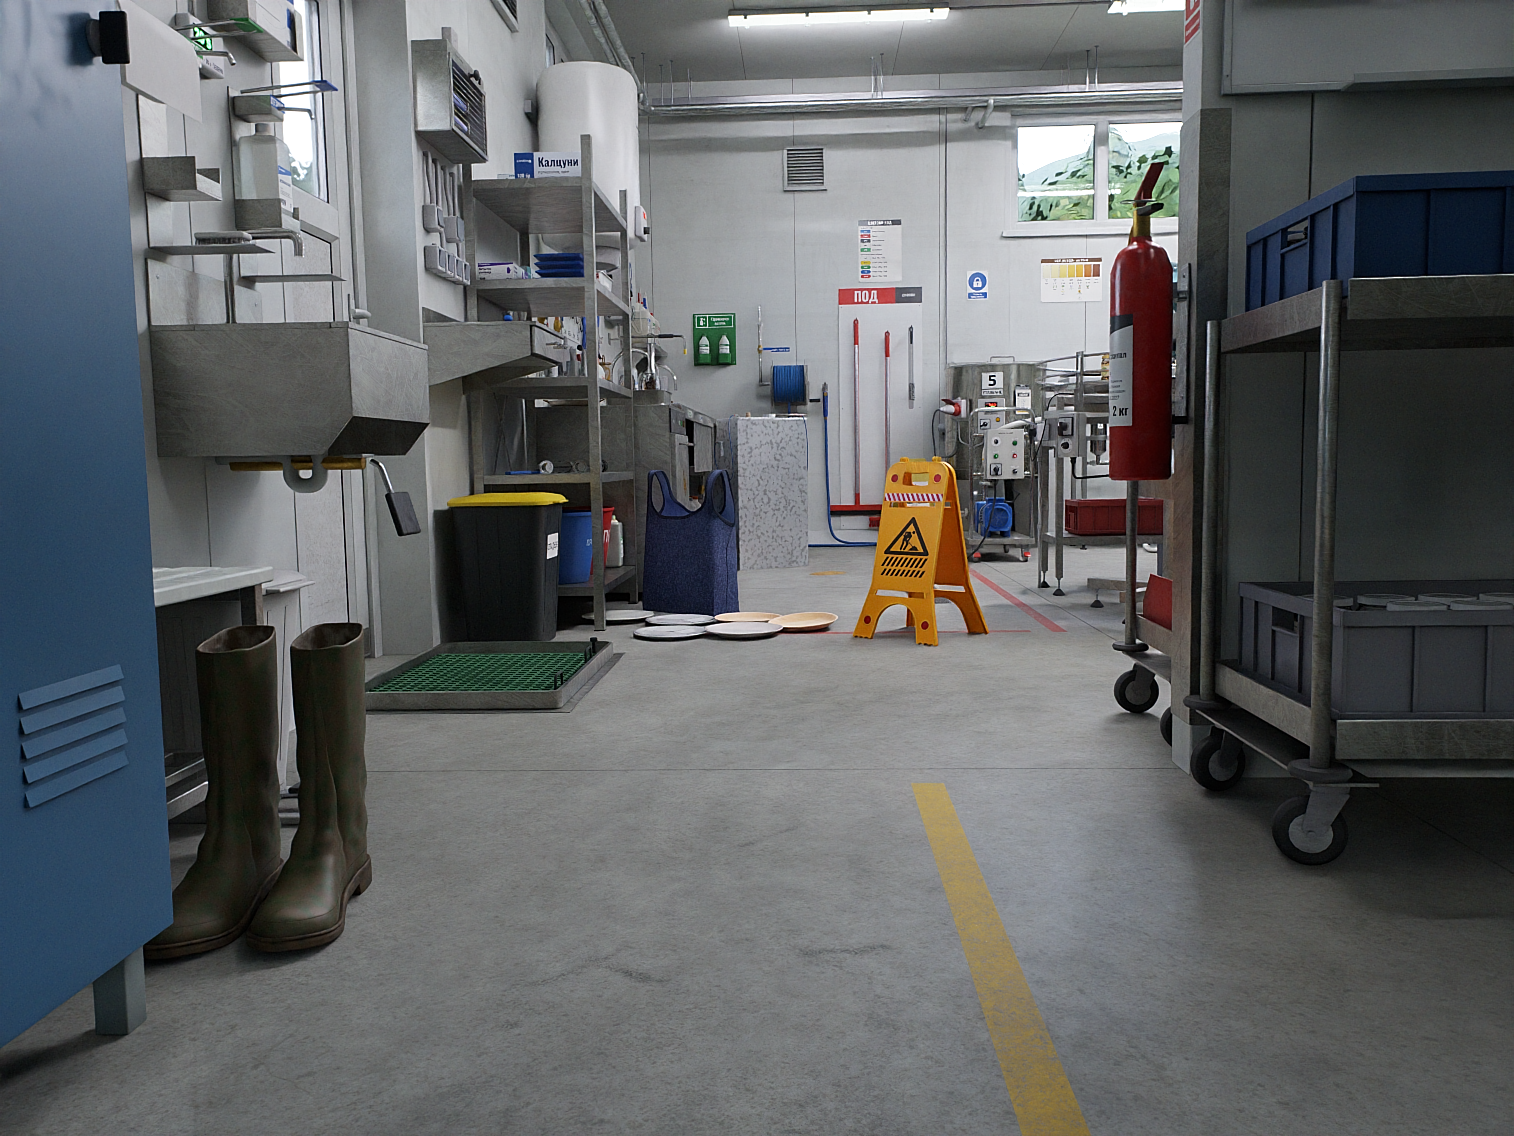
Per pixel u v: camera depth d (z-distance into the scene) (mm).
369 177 3574
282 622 2038
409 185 3571
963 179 8003
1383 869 1668
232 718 1554
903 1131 1037
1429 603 1843
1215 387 2037
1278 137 2060
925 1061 1156
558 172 4109
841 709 2782
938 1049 1179
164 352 2134
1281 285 1855
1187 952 1399
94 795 1134
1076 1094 1093
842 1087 1111
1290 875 1648
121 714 1176
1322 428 1592
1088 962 1375
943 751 2369
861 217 8056
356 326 2149
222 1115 1083
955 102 7534
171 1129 1063
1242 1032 1205
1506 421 2085
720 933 1475
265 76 2608
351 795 1604
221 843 1536
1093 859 1724
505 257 4652
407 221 3580
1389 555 2114
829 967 1372
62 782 1084
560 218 4537
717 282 8140
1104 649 3581
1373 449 2099
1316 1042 1184
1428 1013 1242
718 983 1335
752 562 6391
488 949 1439
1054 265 8021
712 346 8172
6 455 1017
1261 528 2120
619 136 4992
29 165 1053
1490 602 1844
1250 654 2011
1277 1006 1261
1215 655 2139
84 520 1123
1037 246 8019
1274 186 2068
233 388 2134
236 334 2125
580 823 1935
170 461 2197
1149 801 2007
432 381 3643
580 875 1691
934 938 1450
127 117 2077
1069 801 2014
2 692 1008
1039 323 8063
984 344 8093
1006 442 6390
